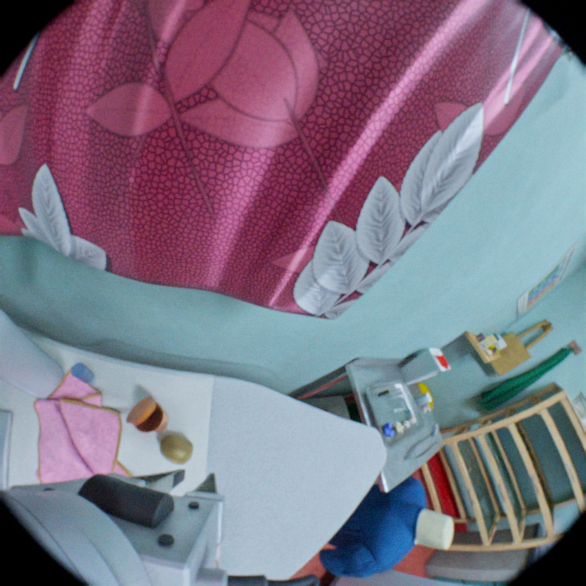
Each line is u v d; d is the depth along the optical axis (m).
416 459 0.404
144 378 0.228
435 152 0.065
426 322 0.464
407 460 0.392
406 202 0.085
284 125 0.053
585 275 0.480
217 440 0.223
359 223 0.089
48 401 0.109
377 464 0.293
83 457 0.106
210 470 0.187
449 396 1.248
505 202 0.192
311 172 0.066
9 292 0.158
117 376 0.205
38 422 0.091
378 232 0.097
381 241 0.102
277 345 0.415
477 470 0.718
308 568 0.390
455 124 0.054
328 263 0.106
